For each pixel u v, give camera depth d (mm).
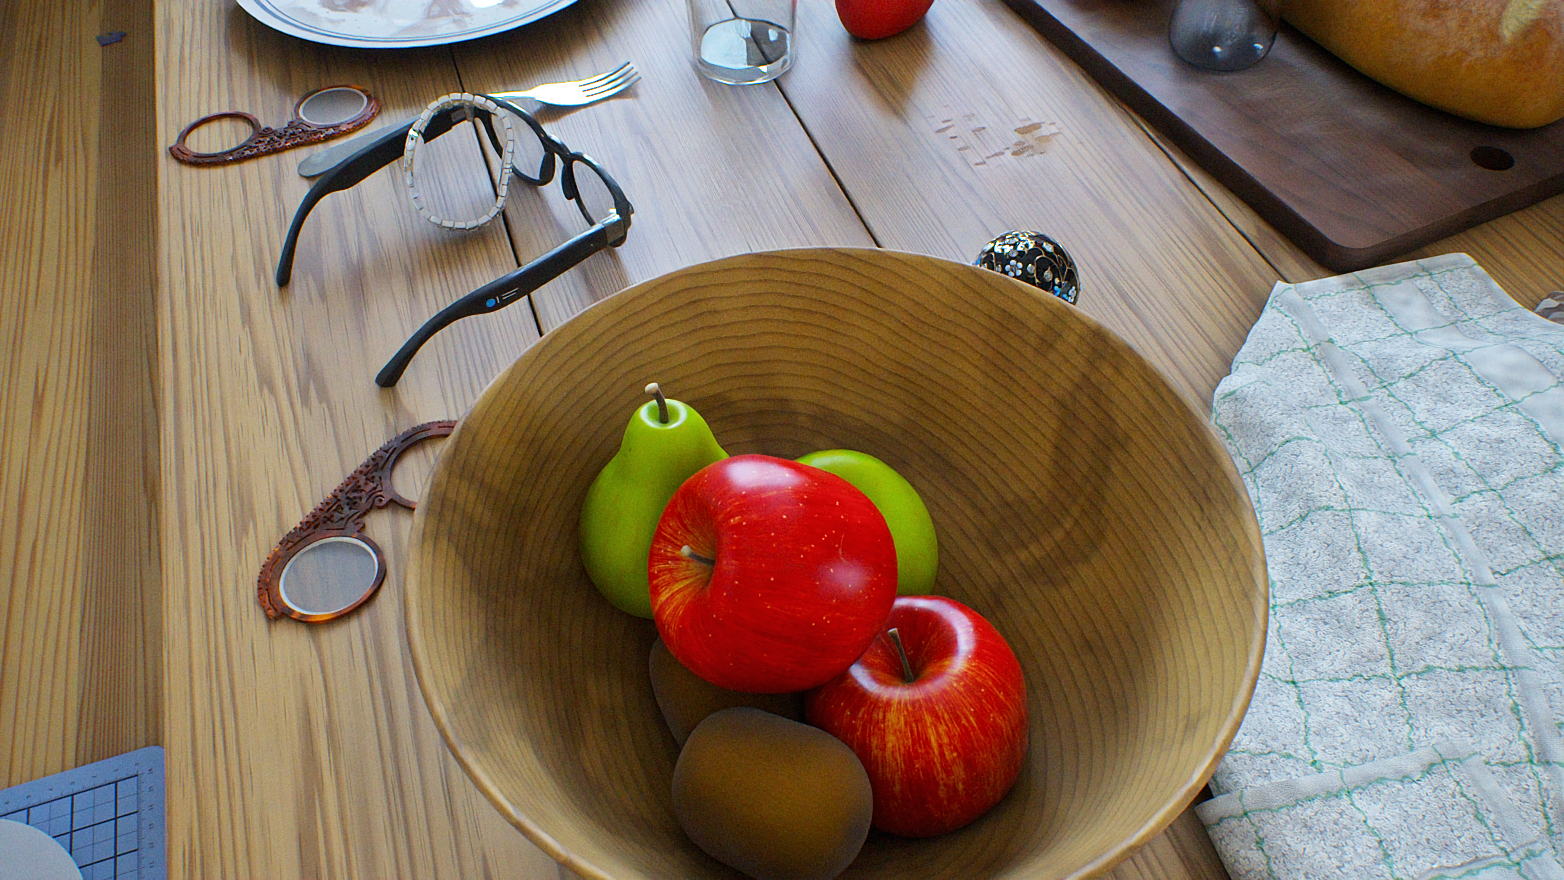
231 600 508
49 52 1349
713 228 660
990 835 395
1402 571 459
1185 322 603
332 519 531
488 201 680
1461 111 660
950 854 394
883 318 475
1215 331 598
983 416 476
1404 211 626
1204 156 677
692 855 391
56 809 759
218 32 807
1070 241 645
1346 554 468
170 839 440
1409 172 647
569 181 653
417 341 573
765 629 352
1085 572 447
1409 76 666
